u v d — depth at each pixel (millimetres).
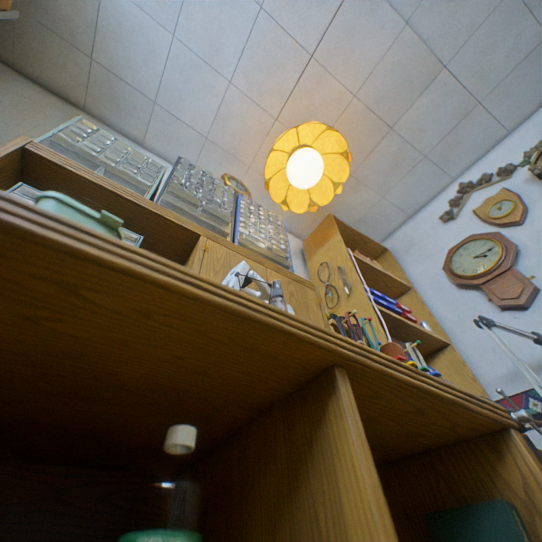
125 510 641
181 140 1716
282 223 1503
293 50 1462
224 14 1380
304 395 427
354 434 335
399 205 2027
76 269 276
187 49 1456
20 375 397
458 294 1599
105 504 630
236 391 451
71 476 629
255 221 1322
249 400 472
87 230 281
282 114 1630
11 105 1334
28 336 343
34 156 802
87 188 859
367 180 1897
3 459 594
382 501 300
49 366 386
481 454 541
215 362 394
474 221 1699
